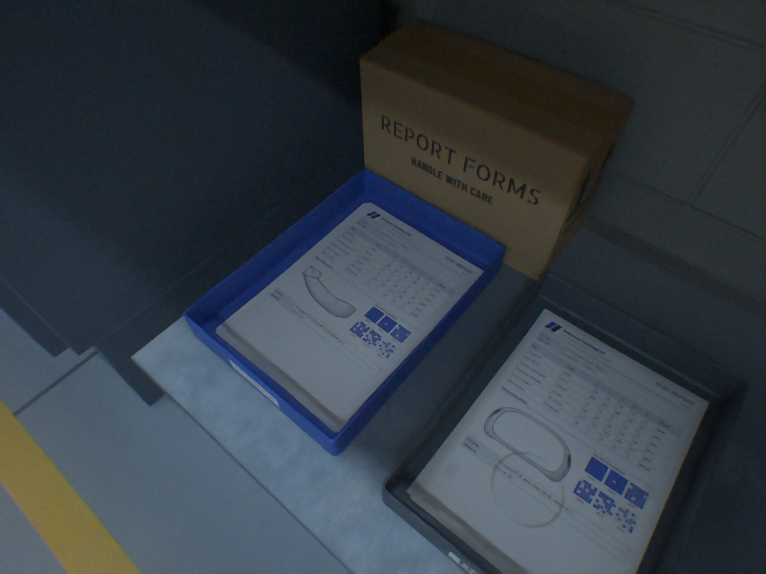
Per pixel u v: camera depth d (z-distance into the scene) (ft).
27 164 1.527
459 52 2.130
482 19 2.465
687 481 1.781
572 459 1.820
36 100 1.457
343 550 1.670
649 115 2.237
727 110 2.027
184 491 2.347
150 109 1.748
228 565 2.168
